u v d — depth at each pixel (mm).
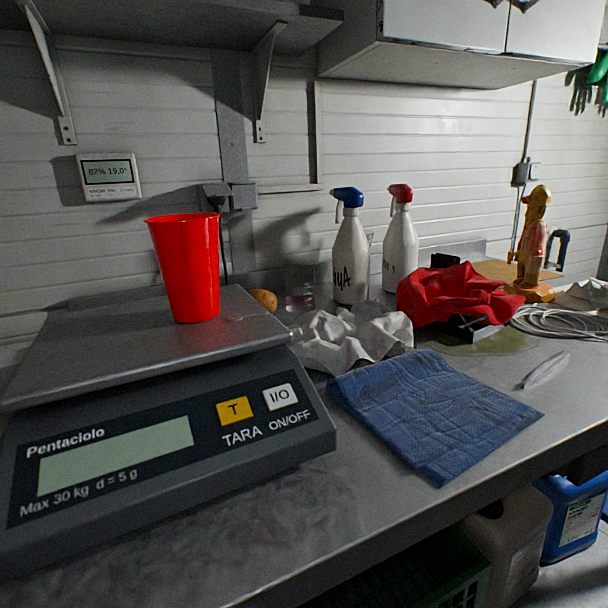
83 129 713
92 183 725
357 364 577
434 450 385
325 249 1009
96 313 521
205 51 761
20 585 278
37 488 294
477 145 1126
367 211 1029
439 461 372
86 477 305
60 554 280
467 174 1141
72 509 287
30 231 723
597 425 422
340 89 901
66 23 616
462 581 665
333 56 781
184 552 297
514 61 805
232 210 827
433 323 687
